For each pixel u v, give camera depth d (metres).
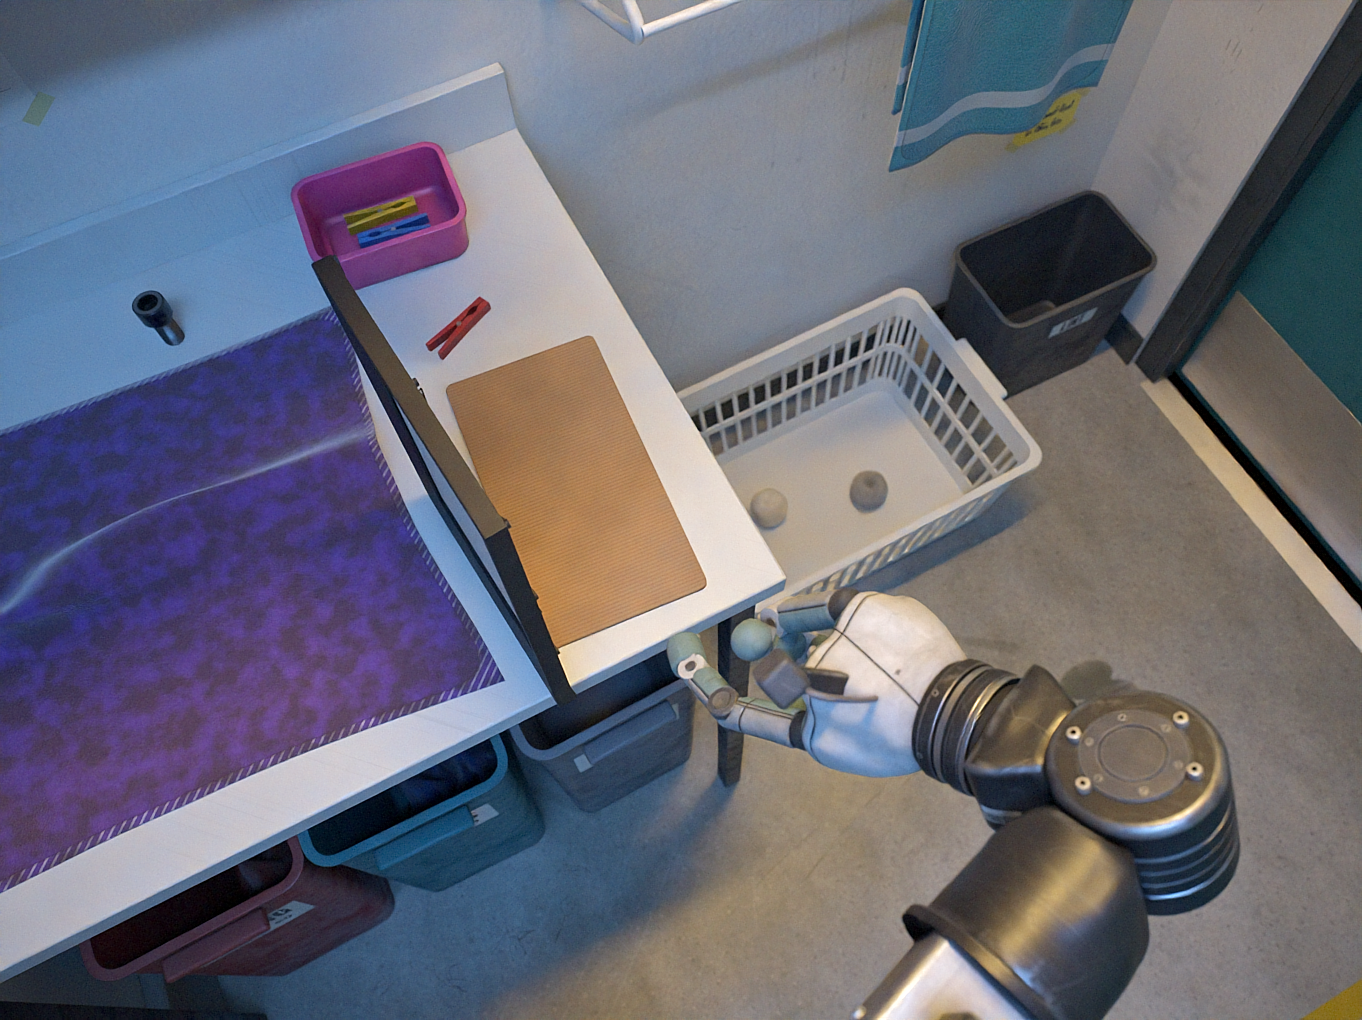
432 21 1.064
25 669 0.928
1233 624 1.882
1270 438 1.933
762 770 1.781
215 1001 1.600
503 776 1.286
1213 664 1.851
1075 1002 0.393
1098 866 0.408
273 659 0.931
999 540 1.957
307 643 0.937
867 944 1.662
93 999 1.332
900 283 1.947
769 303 1.790
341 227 1.138
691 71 1.283
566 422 1.031
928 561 1.940
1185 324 1.936
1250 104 1.587
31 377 1.065
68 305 1.103
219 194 1.087
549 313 1.091
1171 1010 1.617
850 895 1.694
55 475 1.013
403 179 1.137
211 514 0.966
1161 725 0.435
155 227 1.083
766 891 1.698
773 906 1.688
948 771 0.489
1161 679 1.840
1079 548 1.948
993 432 1.832
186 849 0.866
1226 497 1.990
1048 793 0.461
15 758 0.896
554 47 1.159
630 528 0.981
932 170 1.699
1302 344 1.773
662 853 1.725
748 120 1.400
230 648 0.936
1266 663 1.850
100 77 0.952
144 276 1.118
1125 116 1.833
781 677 0.467
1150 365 2.076
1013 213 1.935
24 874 0.856
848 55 1.390
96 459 1.020
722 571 0.966
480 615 0.950
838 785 1.768
